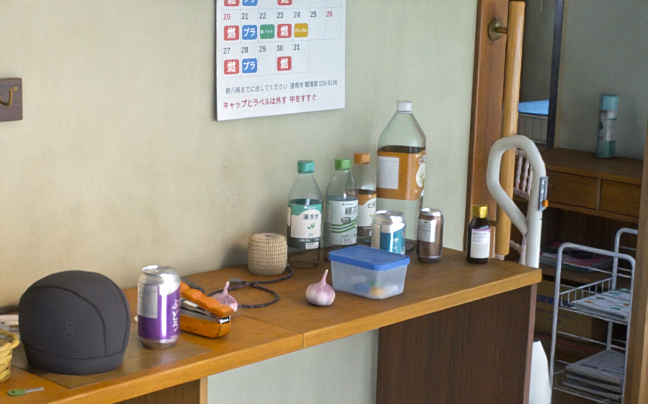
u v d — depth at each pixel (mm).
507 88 3402
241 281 2715
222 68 2772
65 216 2553
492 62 3447
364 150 3160
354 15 3057
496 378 3049
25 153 2463
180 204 2763
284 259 2815
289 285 2733
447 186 3420
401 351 3234
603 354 4893
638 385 4375
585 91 5511
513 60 3383
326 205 2912
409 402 3237
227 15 2763
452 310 3111
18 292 2503
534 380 3218
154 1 2626
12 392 2048
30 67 2440
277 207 2975
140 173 2671
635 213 4950
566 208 5150
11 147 2439
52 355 2124
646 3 5273
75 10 2492
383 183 3037
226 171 2843
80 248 2592
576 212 5577
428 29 3260
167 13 2655
